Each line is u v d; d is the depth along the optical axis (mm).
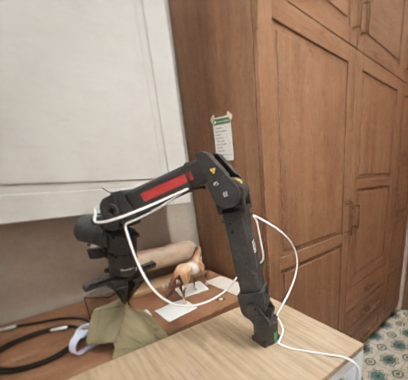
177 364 603
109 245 601
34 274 842
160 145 873
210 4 869
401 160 1895
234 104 915
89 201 748
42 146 657
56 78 655
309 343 678
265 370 588
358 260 1641
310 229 1189
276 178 963
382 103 1510
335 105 1164
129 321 679
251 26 795
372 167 1558
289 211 1056
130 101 782
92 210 757
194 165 541
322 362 612
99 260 971
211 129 1018
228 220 572
